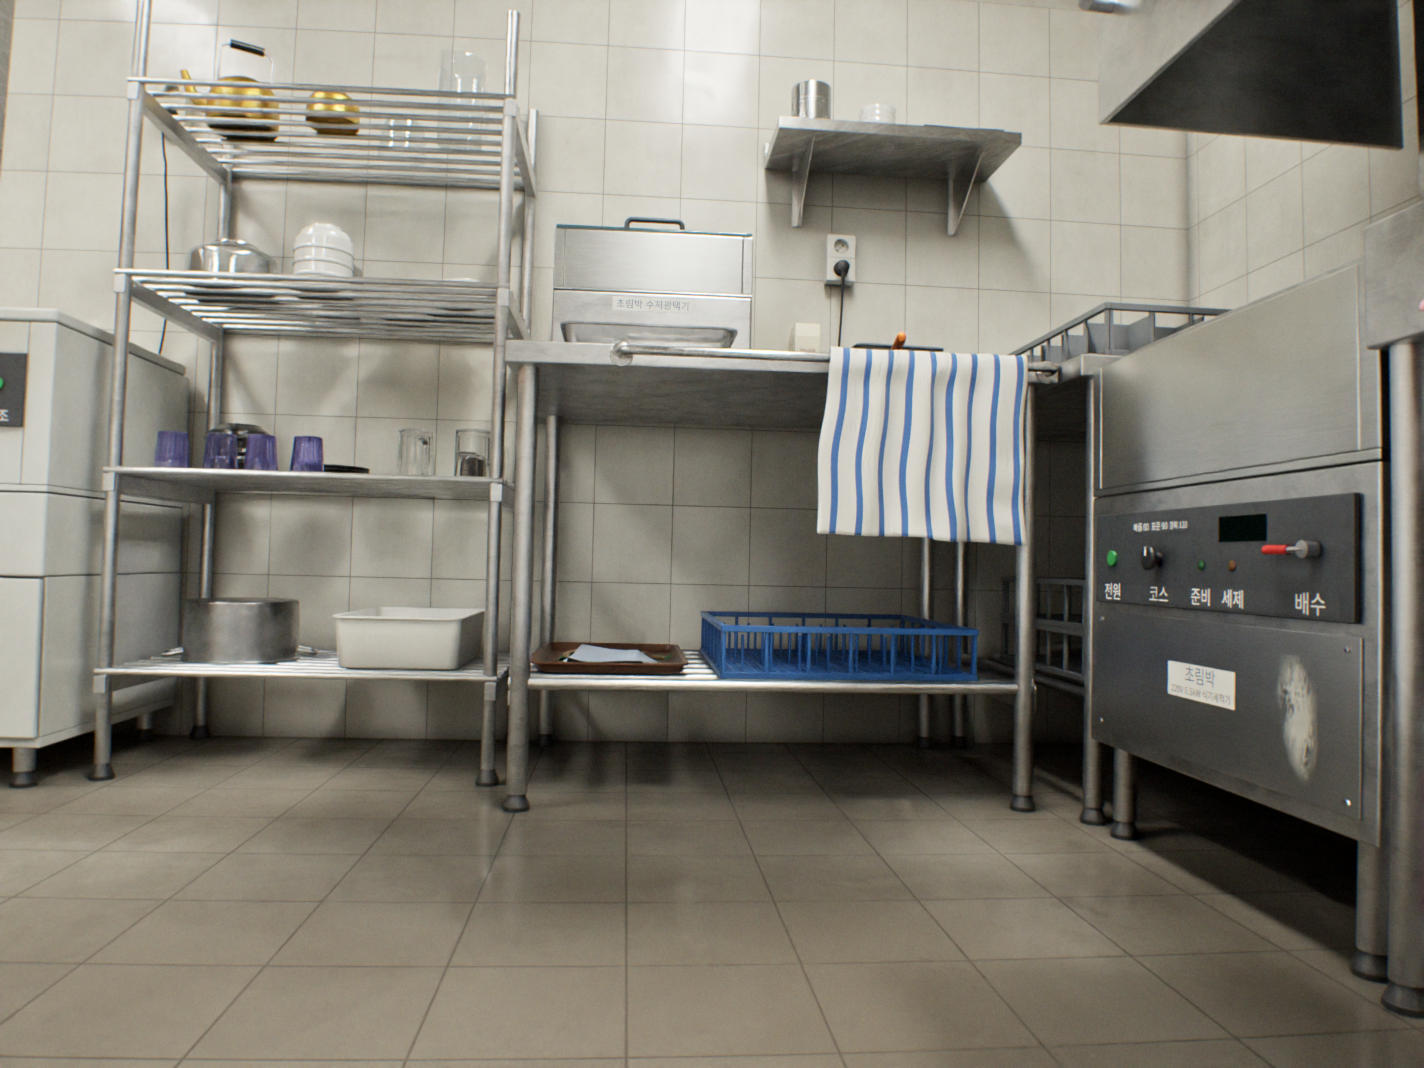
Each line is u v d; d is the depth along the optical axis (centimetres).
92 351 186.9
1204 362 135.4
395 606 234.4
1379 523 102.3
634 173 243.6
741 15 247.6
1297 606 113.8
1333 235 200.7
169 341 232.3
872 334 247.1
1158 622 145.2
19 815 155.8
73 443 181.4
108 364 193.0
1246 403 125.8
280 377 234.2
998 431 169.3
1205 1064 85.8
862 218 248.1
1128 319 253.2
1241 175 232.6
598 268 197.3
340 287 195.0
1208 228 246.2
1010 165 252.1
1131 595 152.4
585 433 240.0
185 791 175.9
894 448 168.6
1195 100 171.1
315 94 204.7
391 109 239.1
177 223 233.6
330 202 236.9
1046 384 178.4
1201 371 136.1
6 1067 79.7
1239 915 124.0
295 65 237.5
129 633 204.4
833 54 249.3
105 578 183.6
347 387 235.5
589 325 171.8
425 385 237.1
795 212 246.1
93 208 232.0
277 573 232.4
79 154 232.2
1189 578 136.6
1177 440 141.9
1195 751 134.5
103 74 233.4
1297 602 113.8
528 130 238.6
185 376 232.3
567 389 196.3
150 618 213.6
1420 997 95.1
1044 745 244.0
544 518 231.9
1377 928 103.9
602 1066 84.3
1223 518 128.8
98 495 190.8
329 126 207.6
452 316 219.4
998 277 250.6
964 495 169.5
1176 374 142.5
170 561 222.7
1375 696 102.0
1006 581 225.8
